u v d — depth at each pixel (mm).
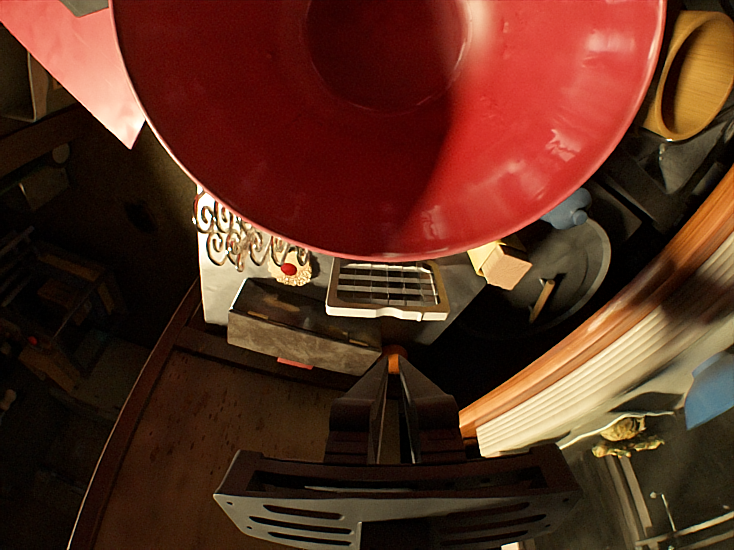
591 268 641
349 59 210
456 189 199
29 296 1977
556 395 237
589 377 209
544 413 242
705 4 200
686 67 122
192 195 1312
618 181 432
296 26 186
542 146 161
